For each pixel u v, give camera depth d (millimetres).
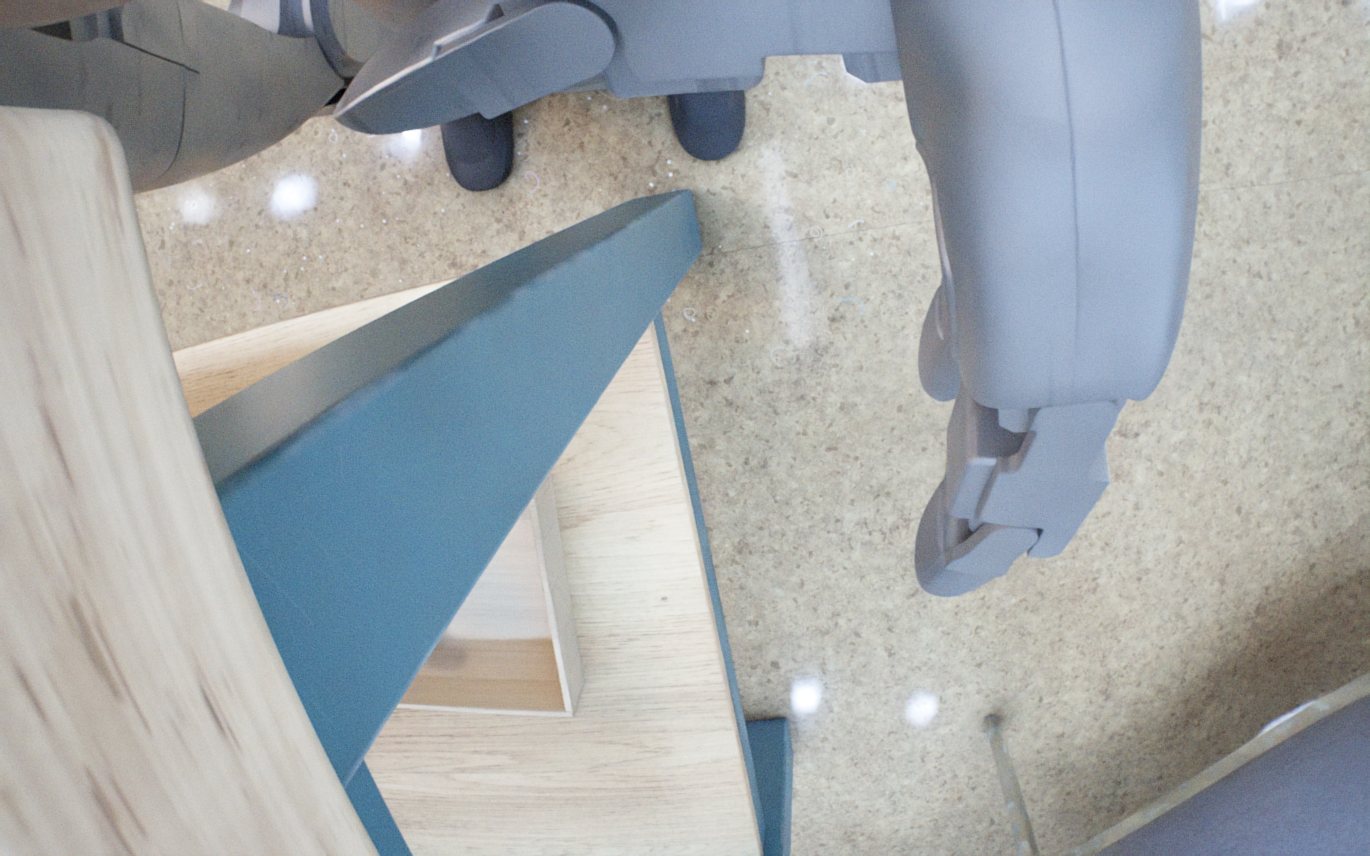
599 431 669
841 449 923
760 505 955
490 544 243
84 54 267
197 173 375
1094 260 96
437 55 120
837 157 826
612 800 793
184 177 367
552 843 825
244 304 952
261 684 64
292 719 67
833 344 888
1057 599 951
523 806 811
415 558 198
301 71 450
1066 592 947
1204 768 1011
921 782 1059
